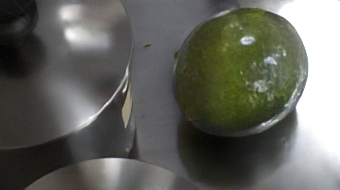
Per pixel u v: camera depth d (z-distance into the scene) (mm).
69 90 372
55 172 357
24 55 377
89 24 386
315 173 438
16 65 375
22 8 361
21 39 364
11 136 365
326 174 437
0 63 375
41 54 377
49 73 373
